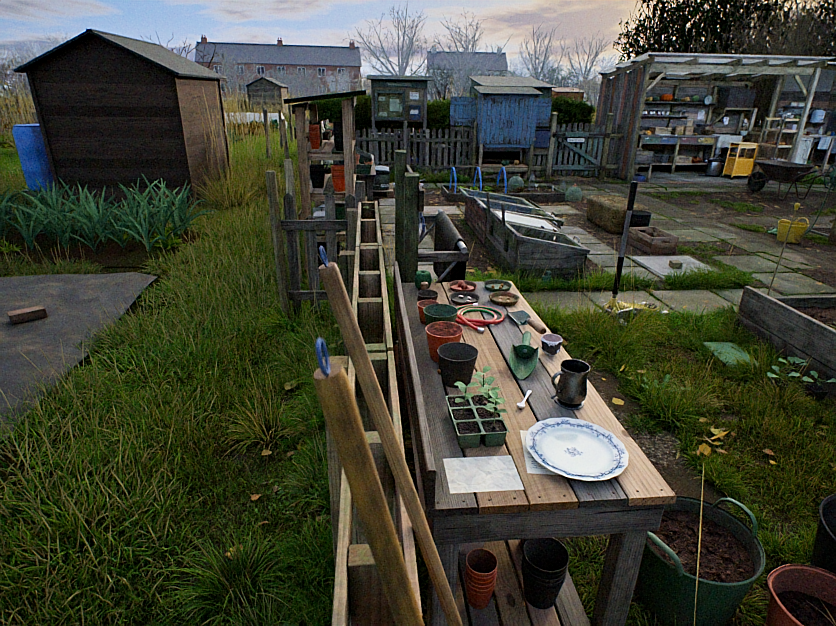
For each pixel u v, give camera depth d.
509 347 1.929
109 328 3.838
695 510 1.932
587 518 1.238
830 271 5.480
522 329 2.080
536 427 1.434
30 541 1.985
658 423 2.851
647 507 1.245
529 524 1.231
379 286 2.173
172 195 6.037
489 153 12.539
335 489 1.656
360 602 0.860
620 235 6.744
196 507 2.245
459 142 10.675
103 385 3.070
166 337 3.380
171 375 3.266
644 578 1.809
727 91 11.820
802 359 3.402
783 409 2.979
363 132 10.423
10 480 2.359
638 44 17.602
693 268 5.477
